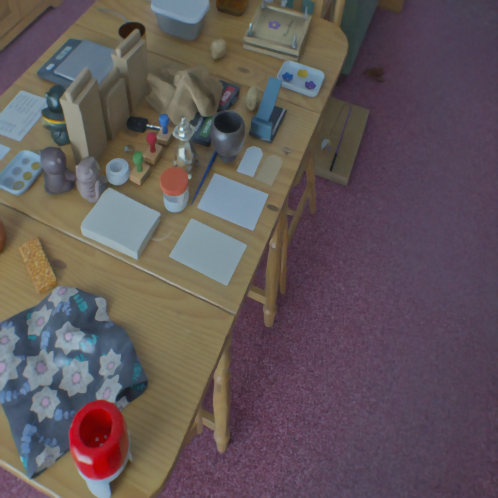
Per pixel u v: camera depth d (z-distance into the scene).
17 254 1.147
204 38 1.641
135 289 1.108
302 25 1.644
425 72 2.922
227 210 1.241
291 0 2.159
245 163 1.333
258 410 1.787
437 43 3.089
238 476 1.663
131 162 1.320
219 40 1.550
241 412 1.781
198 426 1.555
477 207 2.360
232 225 1.217
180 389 0.987
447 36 3.135
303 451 1.715
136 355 0.999
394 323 2.002
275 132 1.393
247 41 1.599
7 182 1.257
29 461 0.889
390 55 3.001
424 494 1.655
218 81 1.520
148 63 1.555
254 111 1.451
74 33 1.627
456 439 1.758
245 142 1.378
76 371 0.992
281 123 1.427
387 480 1.674
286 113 1.452
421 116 2.704
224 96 1.454
